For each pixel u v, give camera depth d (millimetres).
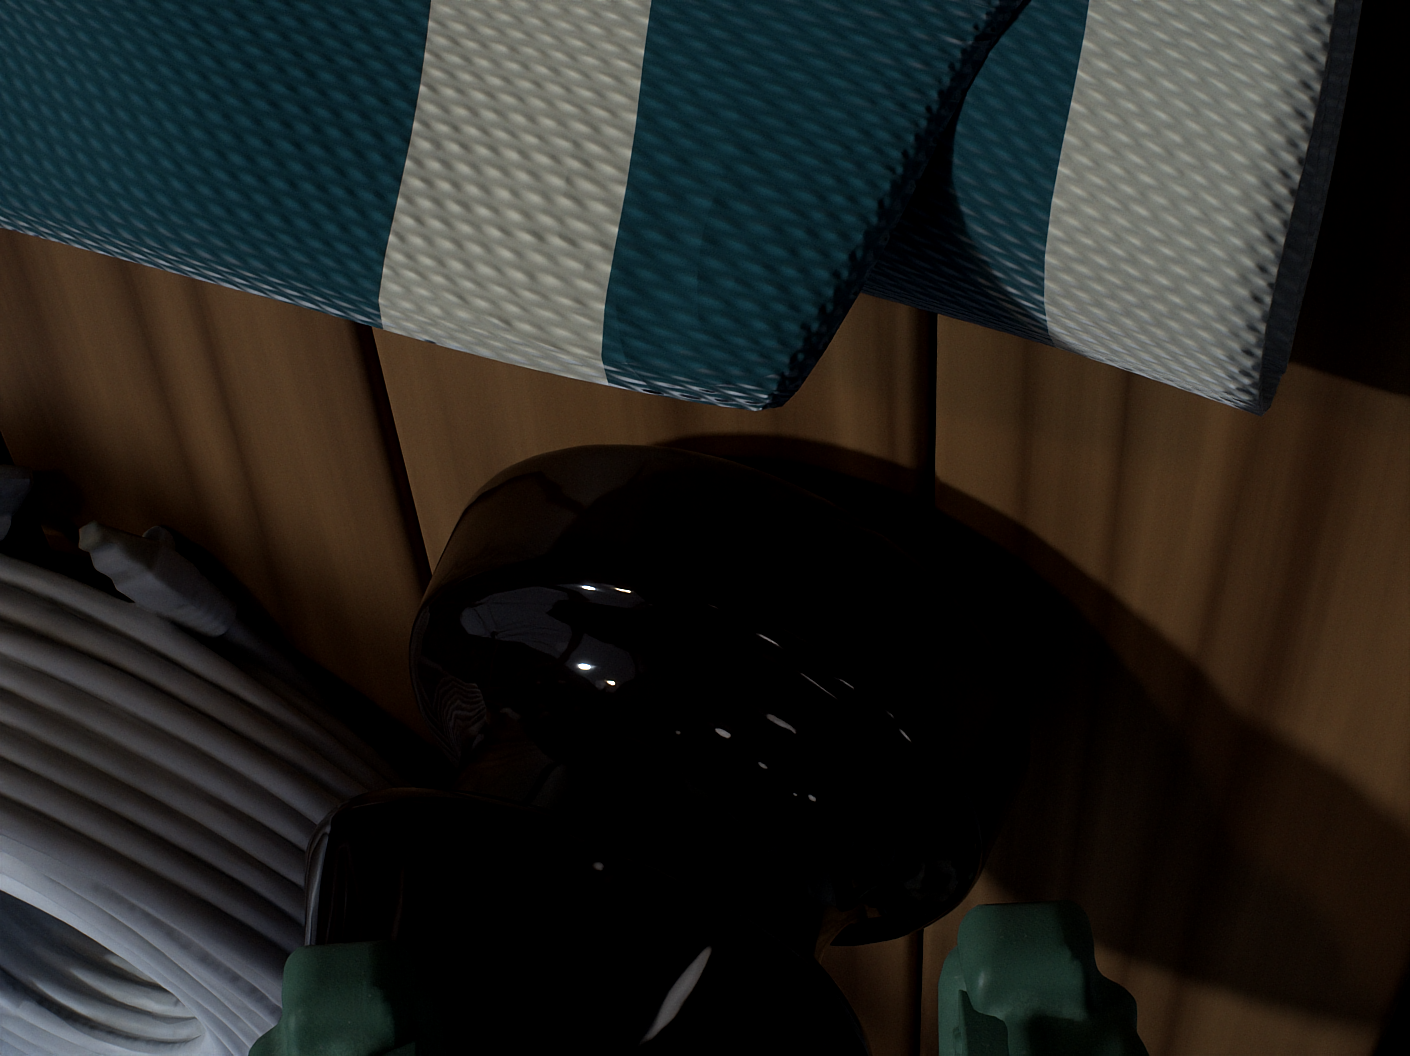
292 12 270
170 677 435
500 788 326
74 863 419
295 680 454
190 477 420
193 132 273
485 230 270
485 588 337
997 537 347
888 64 258
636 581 324
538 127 268
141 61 274
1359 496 311
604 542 329
